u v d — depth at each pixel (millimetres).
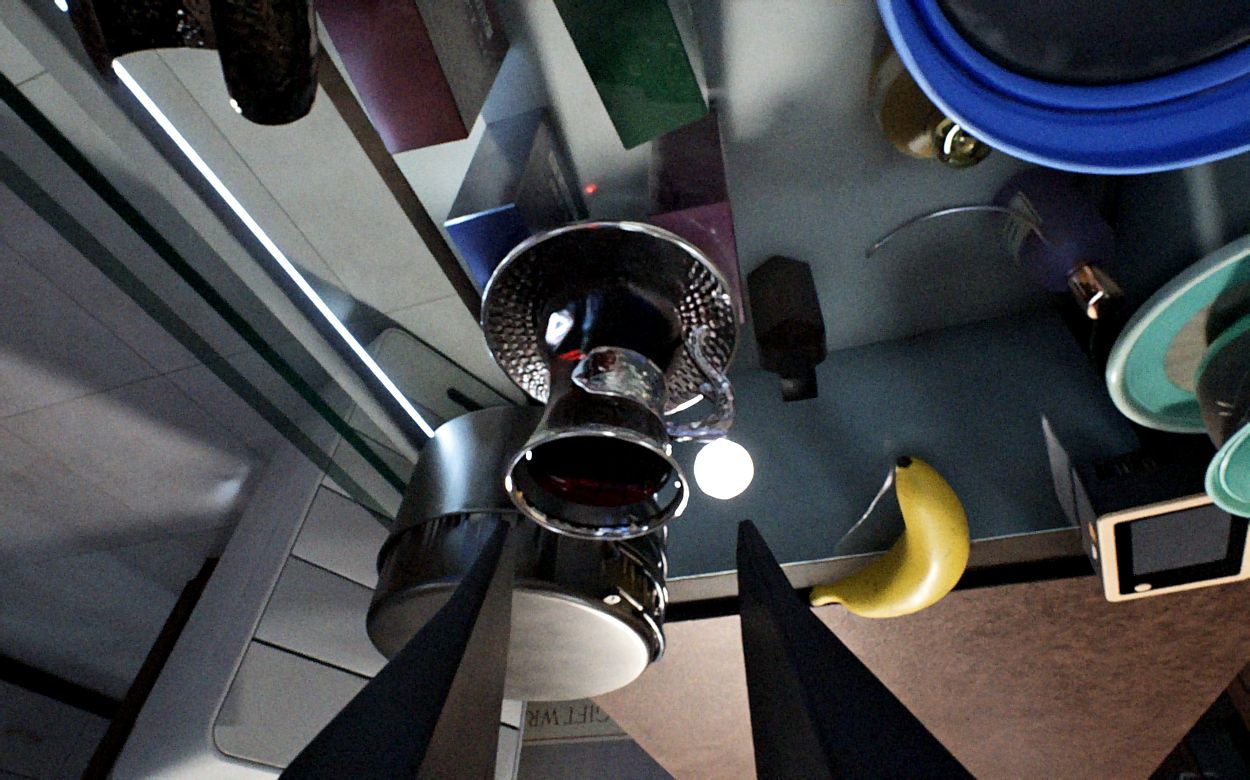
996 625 491
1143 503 313
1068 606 465
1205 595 445
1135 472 324
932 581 367
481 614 126
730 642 532
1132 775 760
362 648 1053
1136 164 193
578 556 278
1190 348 276
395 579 279
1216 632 485
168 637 2028
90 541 2204
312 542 1069
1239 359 243
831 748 97
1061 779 783
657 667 577
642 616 292
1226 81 194
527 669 323
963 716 638
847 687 107
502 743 1164
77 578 2412
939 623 492
